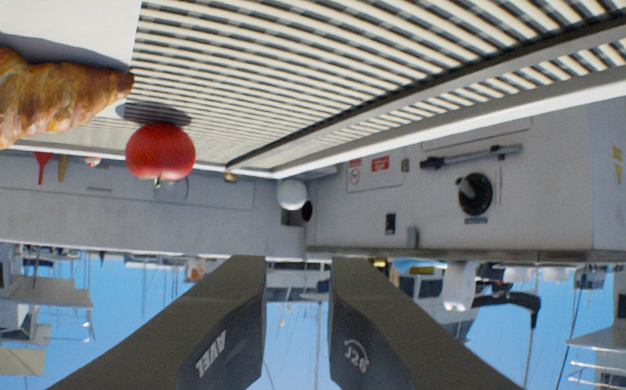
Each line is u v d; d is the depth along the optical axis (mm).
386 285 104
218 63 225
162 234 1837
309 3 161
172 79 248
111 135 388
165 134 321
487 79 201
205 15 172
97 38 188
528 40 166
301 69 230
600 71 184
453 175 1337
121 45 198
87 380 67
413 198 1498
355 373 98
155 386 68
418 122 316
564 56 173
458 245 1297
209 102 291
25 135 207
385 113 274
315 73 234
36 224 1581
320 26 180
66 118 211
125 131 373
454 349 80
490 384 69
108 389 66
